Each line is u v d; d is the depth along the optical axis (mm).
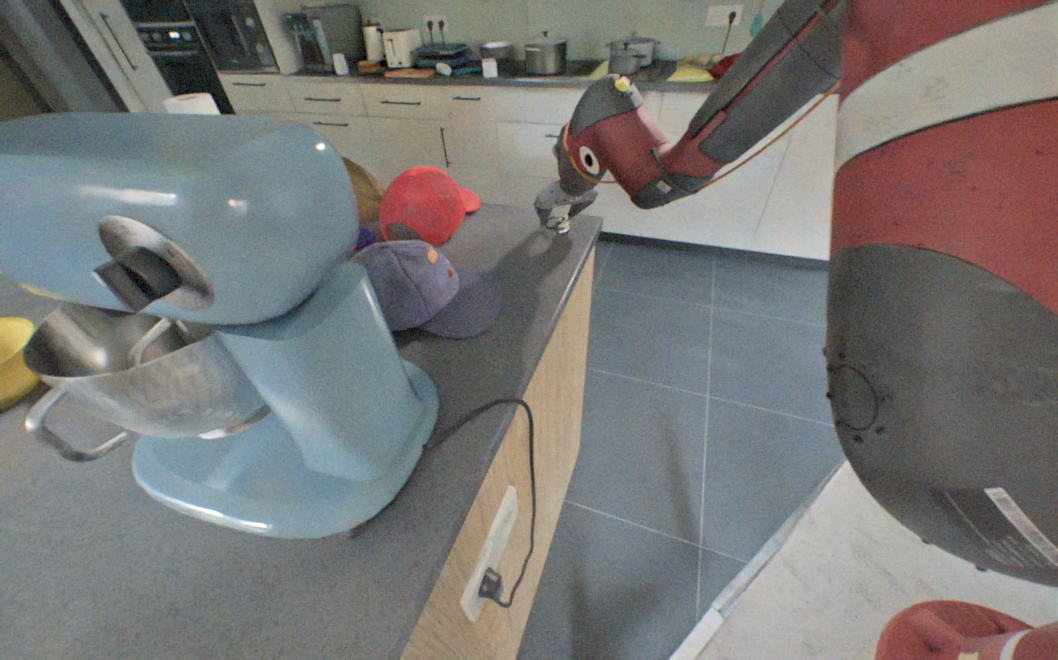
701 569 1174
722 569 1171
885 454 169
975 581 394
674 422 1554
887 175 165
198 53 2724
